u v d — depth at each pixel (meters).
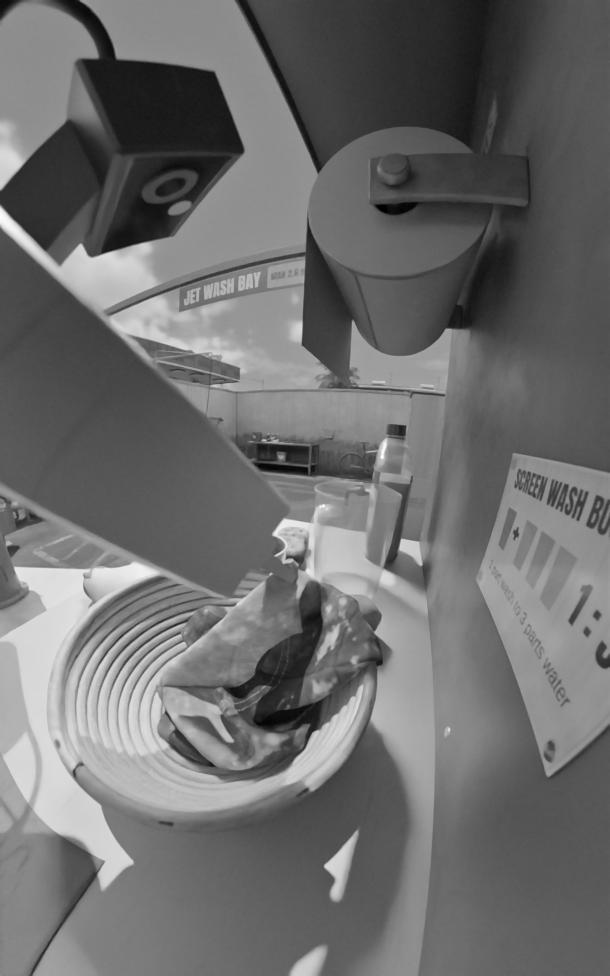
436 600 0.308
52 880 0.072
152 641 0.232
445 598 0.270
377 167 0.106
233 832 0.122
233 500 0.059
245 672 0.198
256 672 0.202
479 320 0.226
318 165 0.217
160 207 0.060
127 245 0.076
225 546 0.061
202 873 0.097
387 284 0.165
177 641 0.249
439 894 0.076
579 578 0.075
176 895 0.084
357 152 0.114
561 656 0.075
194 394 5.729
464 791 0.107
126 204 0.051
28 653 0.225
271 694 0.183
